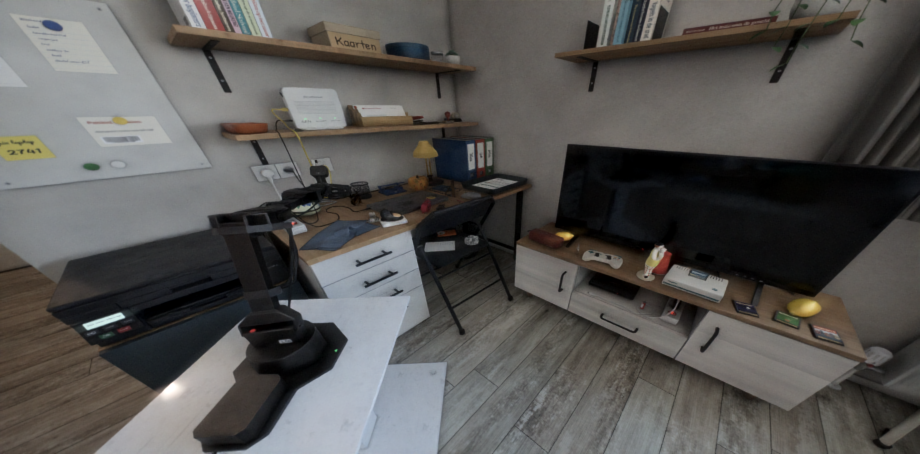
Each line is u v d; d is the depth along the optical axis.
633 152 0.988
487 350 1.211
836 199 0.726
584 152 1.103
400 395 1.013
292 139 1.153
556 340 1.260
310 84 1.126
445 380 1.078
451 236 1.467
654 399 1.000
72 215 0.823
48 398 1.025
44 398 1.025
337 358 0.610
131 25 0.773
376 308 0.767
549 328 1.329
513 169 1.650
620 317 1.140
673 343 1.035
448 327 1.341
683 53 0.939
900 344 0.931
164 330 0.744
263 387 0.505
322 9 1.063
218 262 0.793
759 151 0.932
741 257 0.926
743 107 0.907
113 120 0.800
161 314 0.745
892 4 0.664
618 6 0.888
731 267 0.959
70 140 0.766
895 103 0.675
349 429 0.476
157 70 0.835
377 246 0.979
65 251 0.839
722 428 0.908
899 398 0.992
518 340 1.262
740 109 0.914
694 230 0.979
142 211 0.923
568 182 1.213
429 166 1.597
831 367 0.749
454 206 1.078
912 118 0.672
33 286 1.693
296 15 1.015
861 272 0.911
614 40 0.914
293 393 0.533
